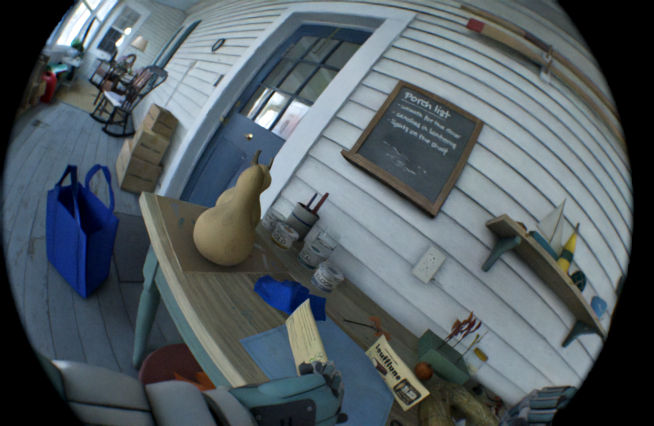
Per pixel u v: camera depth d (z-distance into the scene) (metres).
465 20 0.713
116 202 1.173
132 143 1.437
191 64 1.863
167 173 1.530
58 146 0.828
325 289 0.548
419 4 0.845
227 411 0.063
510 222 0.437
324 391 0.101
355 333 0.444
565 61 0.344
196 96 1.619
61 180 0.369
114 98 1.590
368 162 0.821
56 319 0.289
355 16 1.033
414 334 0.658
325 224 0.881
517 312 0.489
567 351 0.288
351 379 0.285
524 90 0.557
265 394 0.085
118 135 1.906
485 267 0.569
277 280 0.462
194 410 0.051
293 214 0.787
